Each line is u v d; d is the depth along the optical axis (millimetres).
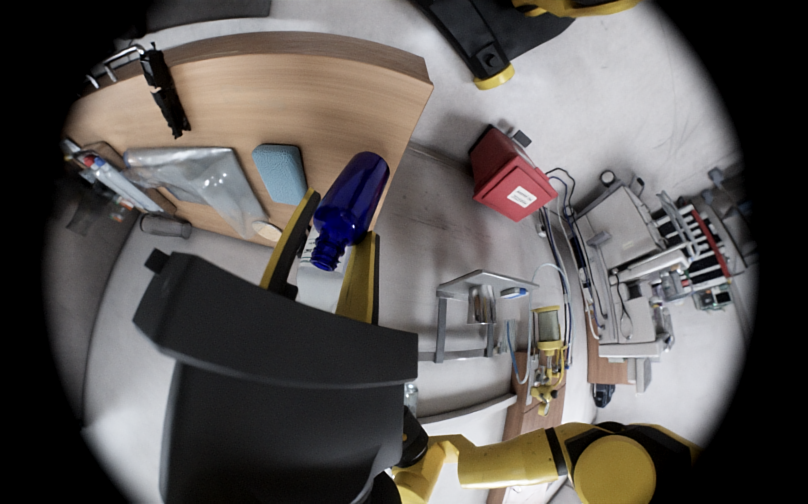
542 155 768
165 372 158
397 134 138
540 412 372
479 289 435
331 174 191
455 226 755
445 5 169
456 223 765
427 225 697
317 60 67
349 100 104
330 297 206
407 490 98
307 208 69
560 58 239
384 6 227
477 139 820
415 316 544
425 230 684
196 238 343
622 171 527
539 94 443
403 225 655
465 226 781
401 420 51
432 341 531
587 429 60
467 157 966
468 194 896
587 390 817
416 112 114
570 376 754
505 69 330
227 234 384
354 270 97
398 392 57
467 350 513
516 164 521
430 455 153
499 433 454
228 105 78
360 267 94
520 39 209
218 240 382
